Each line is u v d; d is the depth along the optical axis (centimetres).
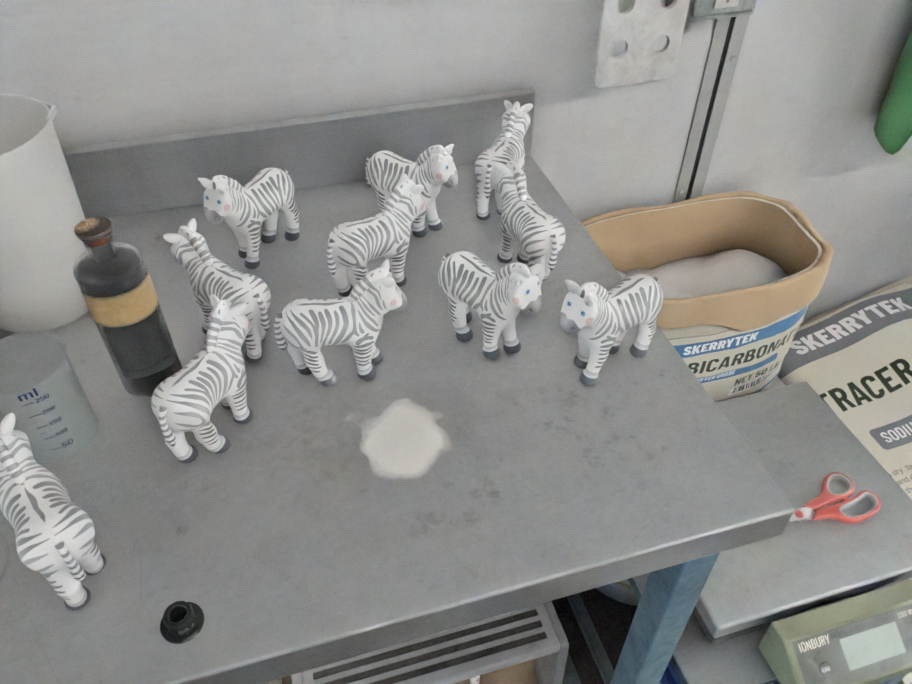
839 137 119.7
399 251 76.6
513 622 106.8
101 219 58.6
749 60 104.8
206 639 51.5
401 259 77.7
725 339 105.9
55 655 50.7
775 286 101.0
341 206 92.0
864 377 125.5
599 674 134.8
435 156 79.8
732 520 58.7
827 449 106.9
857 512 99.0
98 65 80.9
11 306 71.8
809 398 114.2
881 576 92.2
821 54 107.7
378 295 63.8
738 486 61.1
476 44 91.7
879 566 93.2
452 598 53.8
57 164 68.2
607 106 103.1
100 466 62.5
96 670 50.0
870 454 106.2
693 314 100.1
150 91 84.3
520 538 57.5
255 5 81.4
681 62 101.8
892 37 109.4
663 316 99.8
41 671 49.9
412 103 93.0
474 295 68.3
